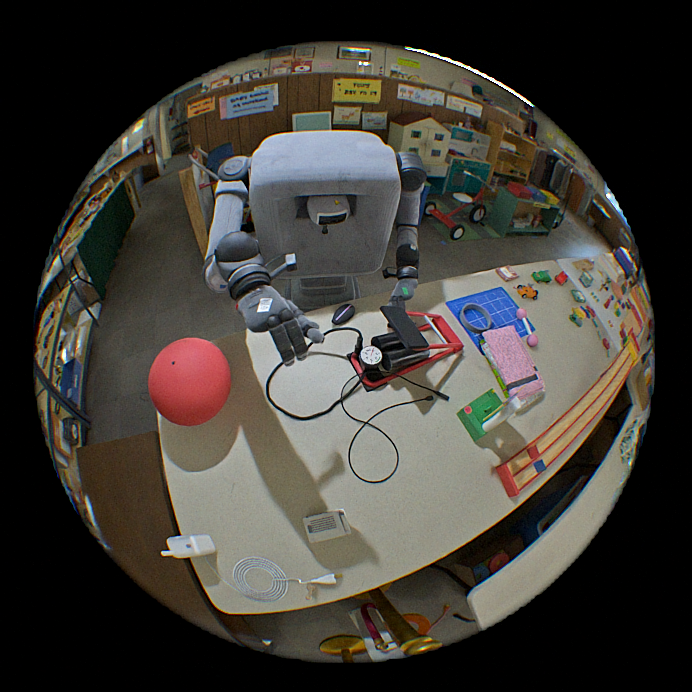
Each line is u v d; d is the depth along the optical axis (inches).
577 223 136.57
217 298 72.59
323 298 45.08
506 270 39.21
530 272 41.10
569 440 24.41
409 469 23.90
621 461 21.50
